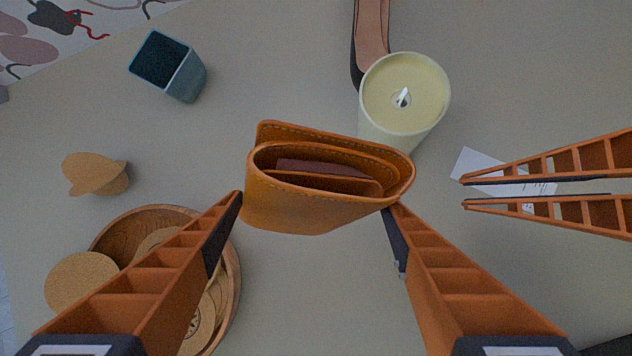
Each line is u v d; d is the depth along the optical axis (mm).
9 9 454
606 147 113
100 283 418
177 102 527
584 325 397
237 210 138
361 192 124
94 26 532
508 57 461
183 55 492
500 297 75
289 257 462
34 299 509
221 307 413
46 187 538
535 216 119
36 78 575
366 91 327
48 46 536
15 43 508
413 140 321
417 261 89
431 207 445
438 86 316
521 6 470
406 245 99
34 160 549
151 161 517
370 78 327
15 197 543
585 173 115
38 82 573
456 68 470
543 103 445
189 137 514
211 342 403
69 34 529
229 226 126
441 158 453
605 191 417
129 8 524
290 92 501
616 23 447
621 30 445
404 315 428
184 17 550
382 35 469
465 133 453
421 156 457
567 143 432
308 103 494
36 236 526
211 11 545
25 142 558
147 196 509
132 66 450
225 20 538
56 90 565
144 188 512
